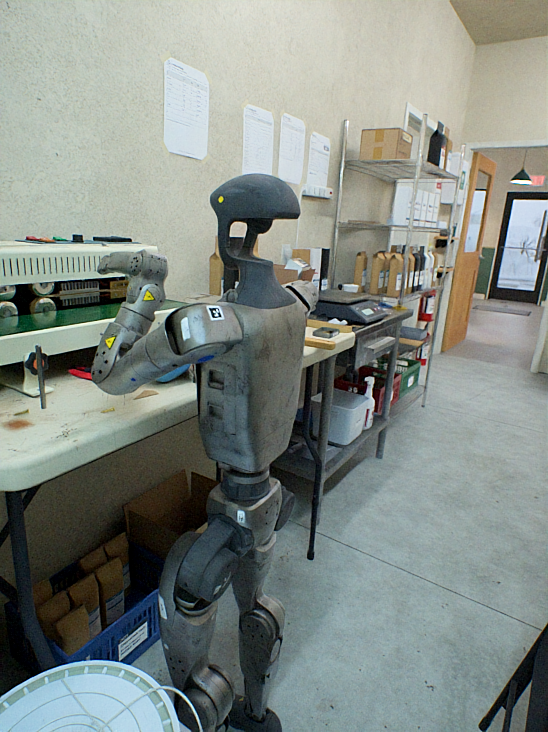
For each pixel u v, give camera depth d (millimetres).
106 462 1621
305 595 1660
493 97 4295
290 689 1321
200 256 1805
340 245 2797
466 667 1417
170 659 887
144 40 1410
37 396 897
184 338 660
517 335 6264
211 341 660
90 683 778
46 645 879
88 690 766
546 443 3001
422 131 2306
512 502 2312
